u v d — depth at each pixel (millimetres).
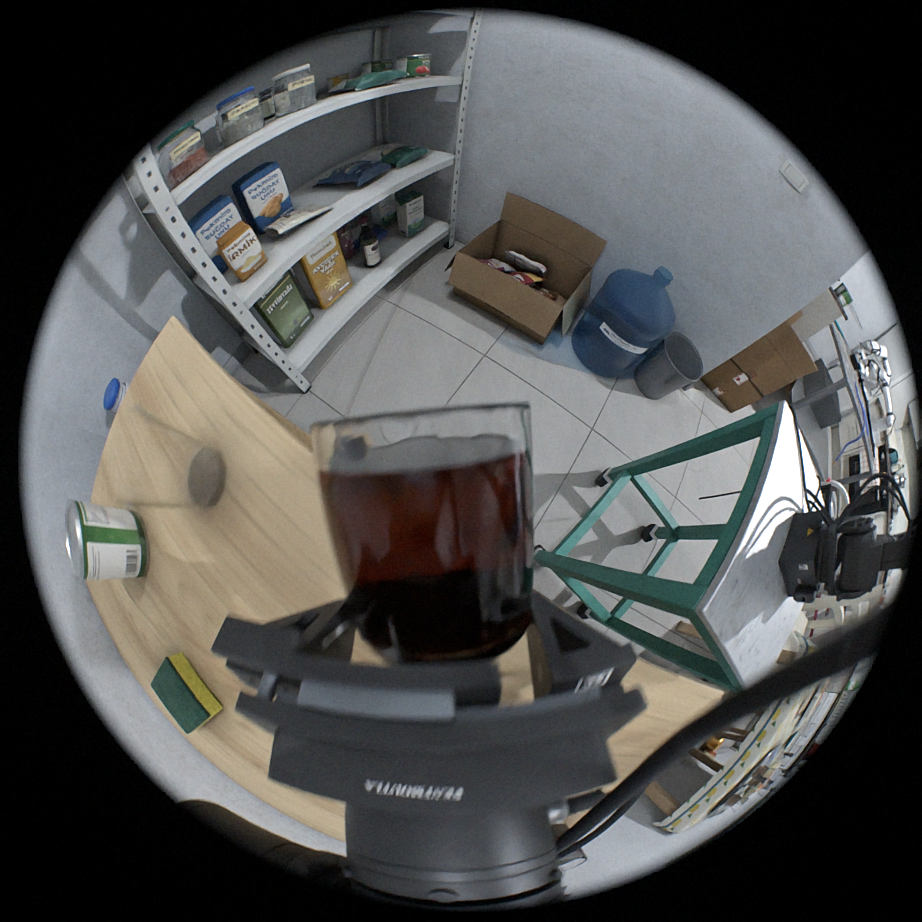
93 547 83
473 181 815
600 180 578
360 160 629
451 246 1148
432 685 59
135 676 114
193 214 344
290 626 85
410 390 1009
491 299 963
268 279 519
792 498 256
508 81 317
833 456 1275
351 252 932
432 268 1122
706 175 325
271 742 146
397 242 989
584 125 404
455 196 866
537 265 983
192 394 204
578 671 81
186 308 568
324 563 192
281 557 189
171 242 337
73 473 199
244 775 117
